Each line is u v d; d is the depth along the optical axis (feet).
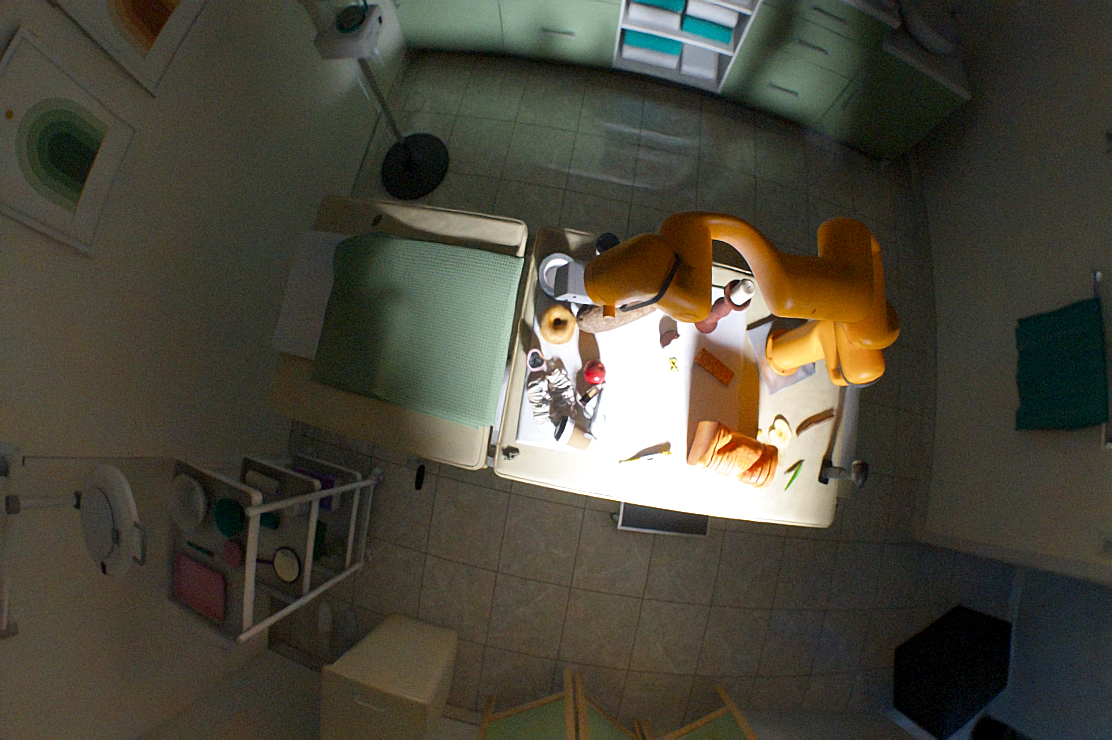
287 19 3.520
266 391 4.784
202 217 3.225
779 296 1.686
